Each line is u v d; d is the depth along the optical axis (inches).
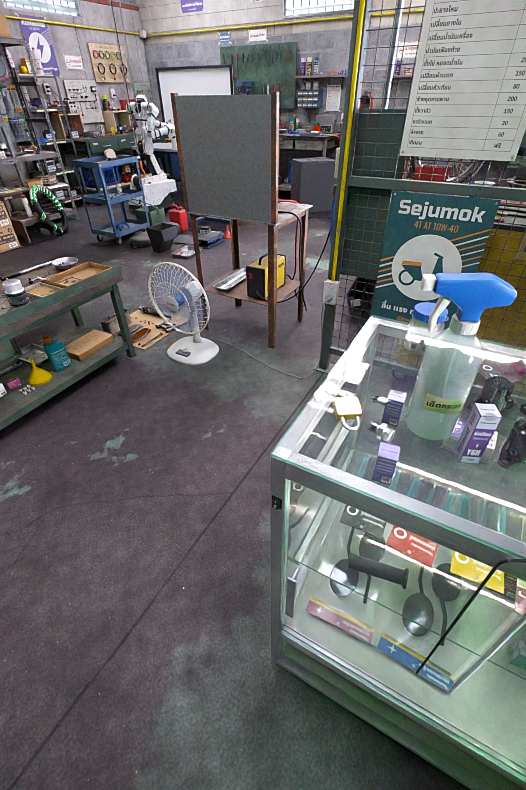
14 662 46.01
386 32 191.63
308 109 227.06
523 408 24.26
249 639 47.64
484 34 49.61
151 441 74.88
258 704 42.58
